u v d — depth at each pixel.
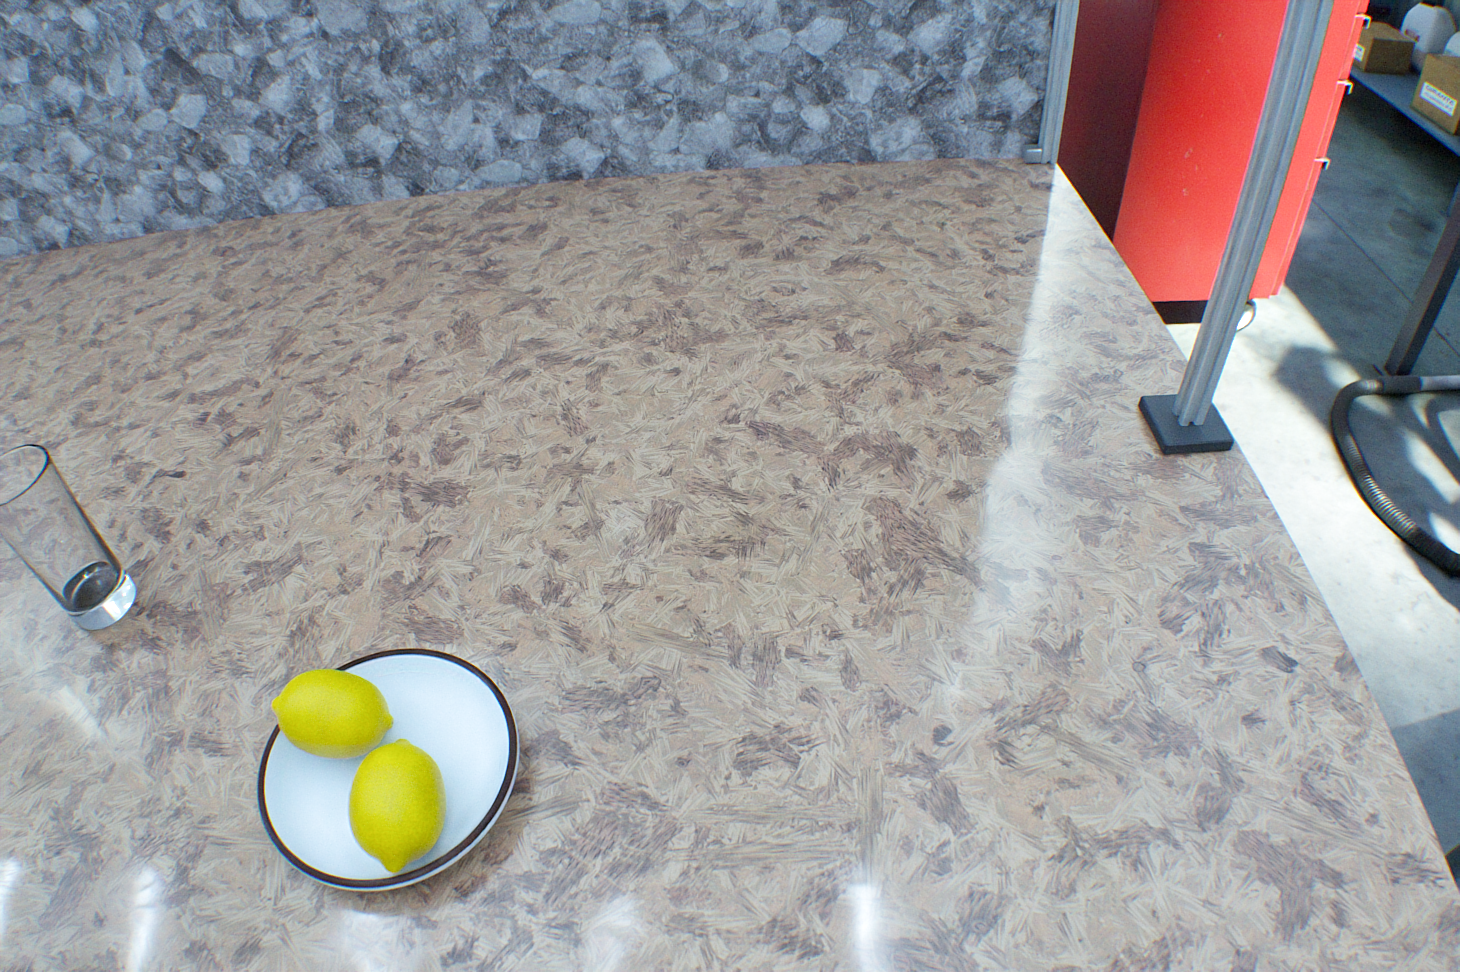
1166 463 0.661
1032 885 0.446
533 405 0.765
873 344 0.792
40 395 0.850
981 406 0.723
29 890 0.462
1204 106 1.540
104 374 0.864
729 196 1.011
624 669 0.568
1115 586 0.583
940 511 0.645
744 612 0.594
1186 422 0.670
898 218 0.951
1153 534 0.612
